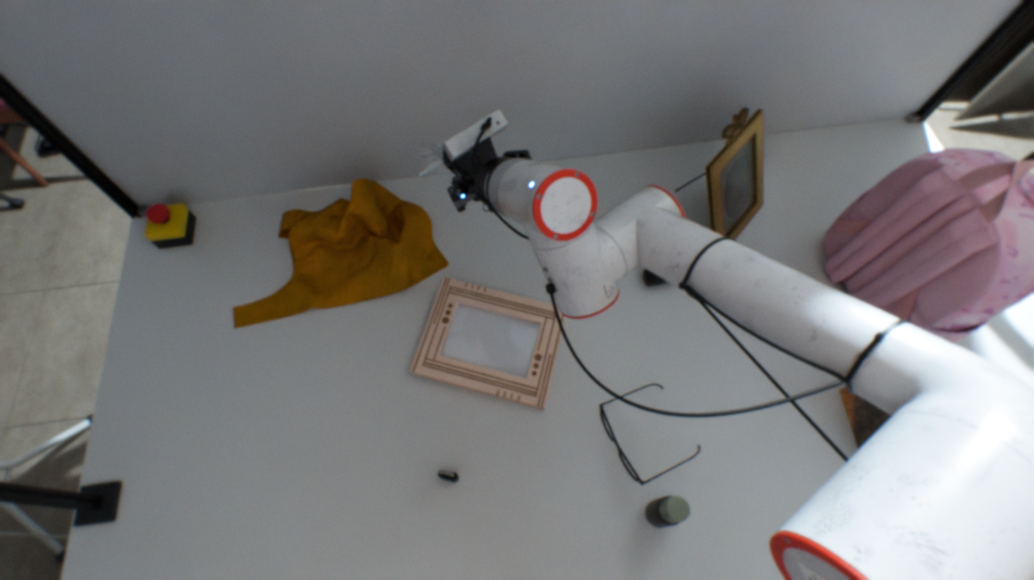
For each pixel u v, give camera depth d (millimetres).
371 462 898
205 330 1010
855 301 494
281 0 776
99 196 2143
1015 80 2047
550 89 1003
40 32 766
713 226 1008
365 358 982
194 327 1013
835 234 1029
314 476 889
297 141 1027
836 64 1054
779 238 1091
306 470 893
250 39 823
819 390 470
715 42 961
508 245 1090
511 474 887
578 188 591
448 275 1059
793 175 1164
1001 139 2236
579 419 928
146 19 772
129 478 890
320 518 859
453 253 1082
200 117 942
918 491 350
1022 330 995
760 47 987
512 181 636
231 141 1003
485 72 946
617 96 1045
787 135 1216
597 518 856
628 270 667
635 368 969
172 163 1031
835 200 1133
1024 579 327
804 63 1039
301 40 838
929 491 348
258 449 909
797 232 1098
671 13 893
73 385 1788
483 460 898
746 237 1093
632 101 1063
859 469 385
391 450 907
